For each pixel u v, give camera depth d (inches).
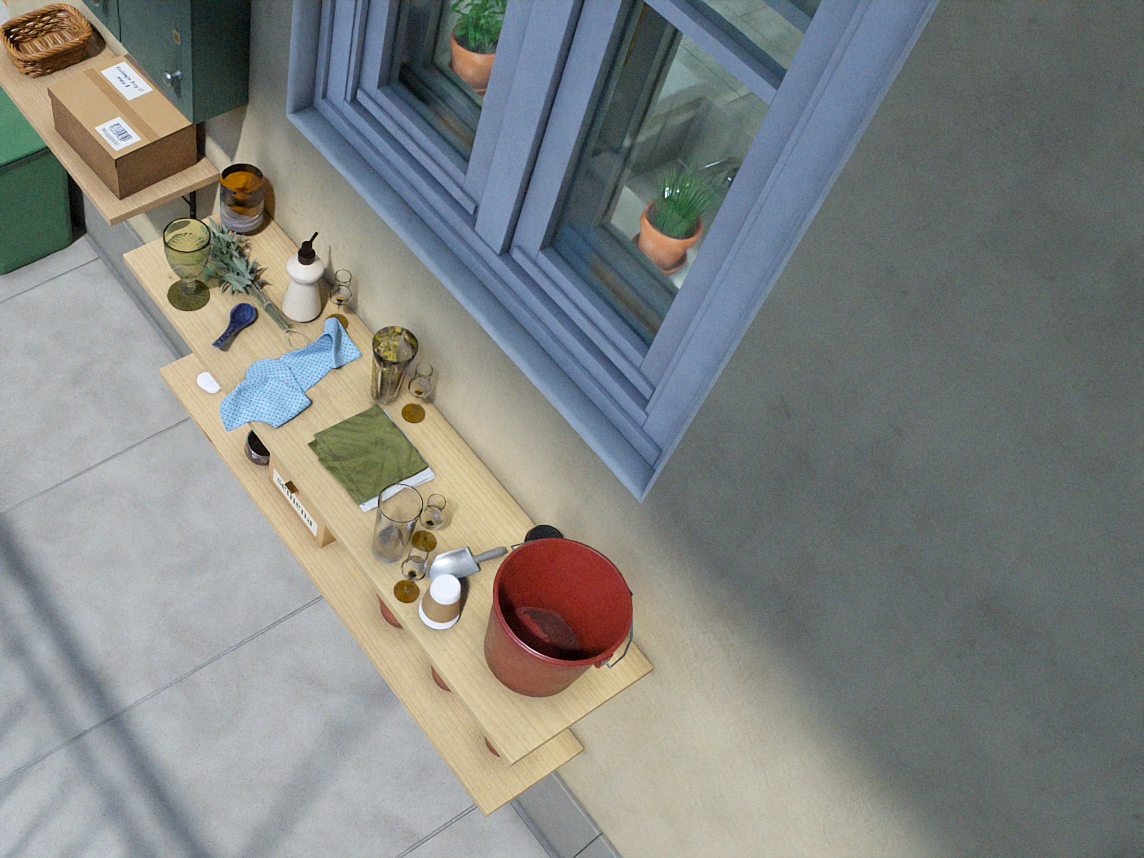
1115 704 42.79
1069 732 45.50
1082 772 45.78
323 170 77.85
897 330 44.01
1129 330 35.47
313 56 74.71
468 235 70.94
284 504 94.77
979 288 39.83
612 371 65.84
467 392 75.97
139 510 113.94
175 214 105.49
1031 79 34.26
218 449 97.00
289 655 107.50
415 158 73.15
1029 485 41.91
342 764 102.85
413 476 77.60
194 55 75.72
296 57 73.97
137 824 99.53
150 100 89.80
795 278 47.33
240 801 100.89
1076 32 32.22
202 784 101.44
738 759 68.77
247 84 80.70
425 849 99.60
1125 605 40.43
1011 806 50.39
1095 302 36.09
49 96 90.78
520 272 69.01
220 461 116.98
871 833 60.60
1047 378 39.10
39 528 112.53
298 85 76.17
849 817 61.69
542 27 56.24
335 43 72.82
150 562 111.34
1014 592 44.89
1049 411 39.65
